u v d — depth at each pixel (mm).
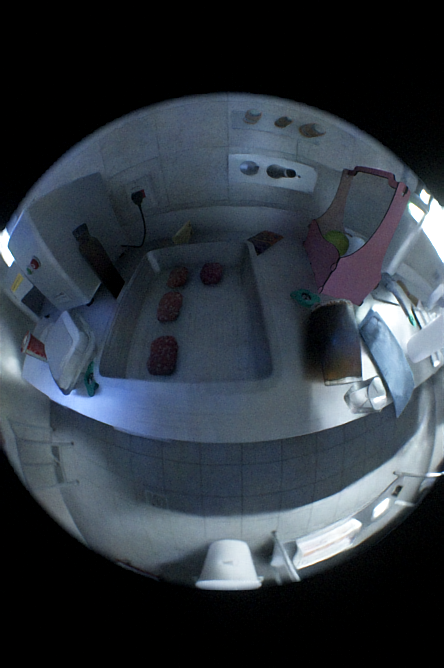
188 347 242
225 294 293
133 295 249
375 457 665
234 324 261
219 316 269
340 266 221
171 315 250
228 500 673
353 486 574
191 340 248
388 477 461
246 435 183
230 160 202
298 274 329
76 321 219
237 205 354
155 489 680
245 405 203
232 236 418
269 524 522
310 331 256
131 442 853
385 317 279
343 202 213
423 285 388
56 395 185
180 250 294
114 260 345
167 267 330
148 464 783
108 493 552
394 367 203
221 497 686
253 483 742
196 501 660
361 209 252
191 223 397
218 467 809
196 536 447
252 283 250
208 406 202
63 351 172
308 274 332
